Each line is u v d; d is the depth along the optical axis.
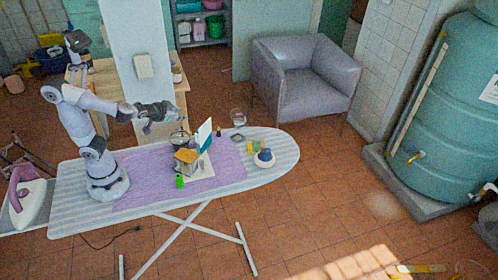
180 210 2.088
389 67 2.258
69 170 1.188
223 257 1.839
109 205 1.069
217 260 1.824
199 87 3.294
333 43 2.551
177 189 1.133
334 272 1.787
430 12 1.841
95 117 2.409
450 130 1.740
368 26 2.380
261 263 1.818
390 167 2.269
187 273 1.757
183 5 3.536
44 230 1.932
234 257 1.842
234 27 2.950
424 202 2.051
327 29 3.534
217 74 3.519
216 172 1.205
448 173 1.884
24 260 1.776
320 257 1.857
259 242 1.923
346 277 1.765
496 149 1.679
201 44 3.886
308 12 3.146
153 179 1.167
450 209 2.087
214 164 1.237
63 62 3.374
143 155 1.263
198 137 1.208
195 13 3.601
